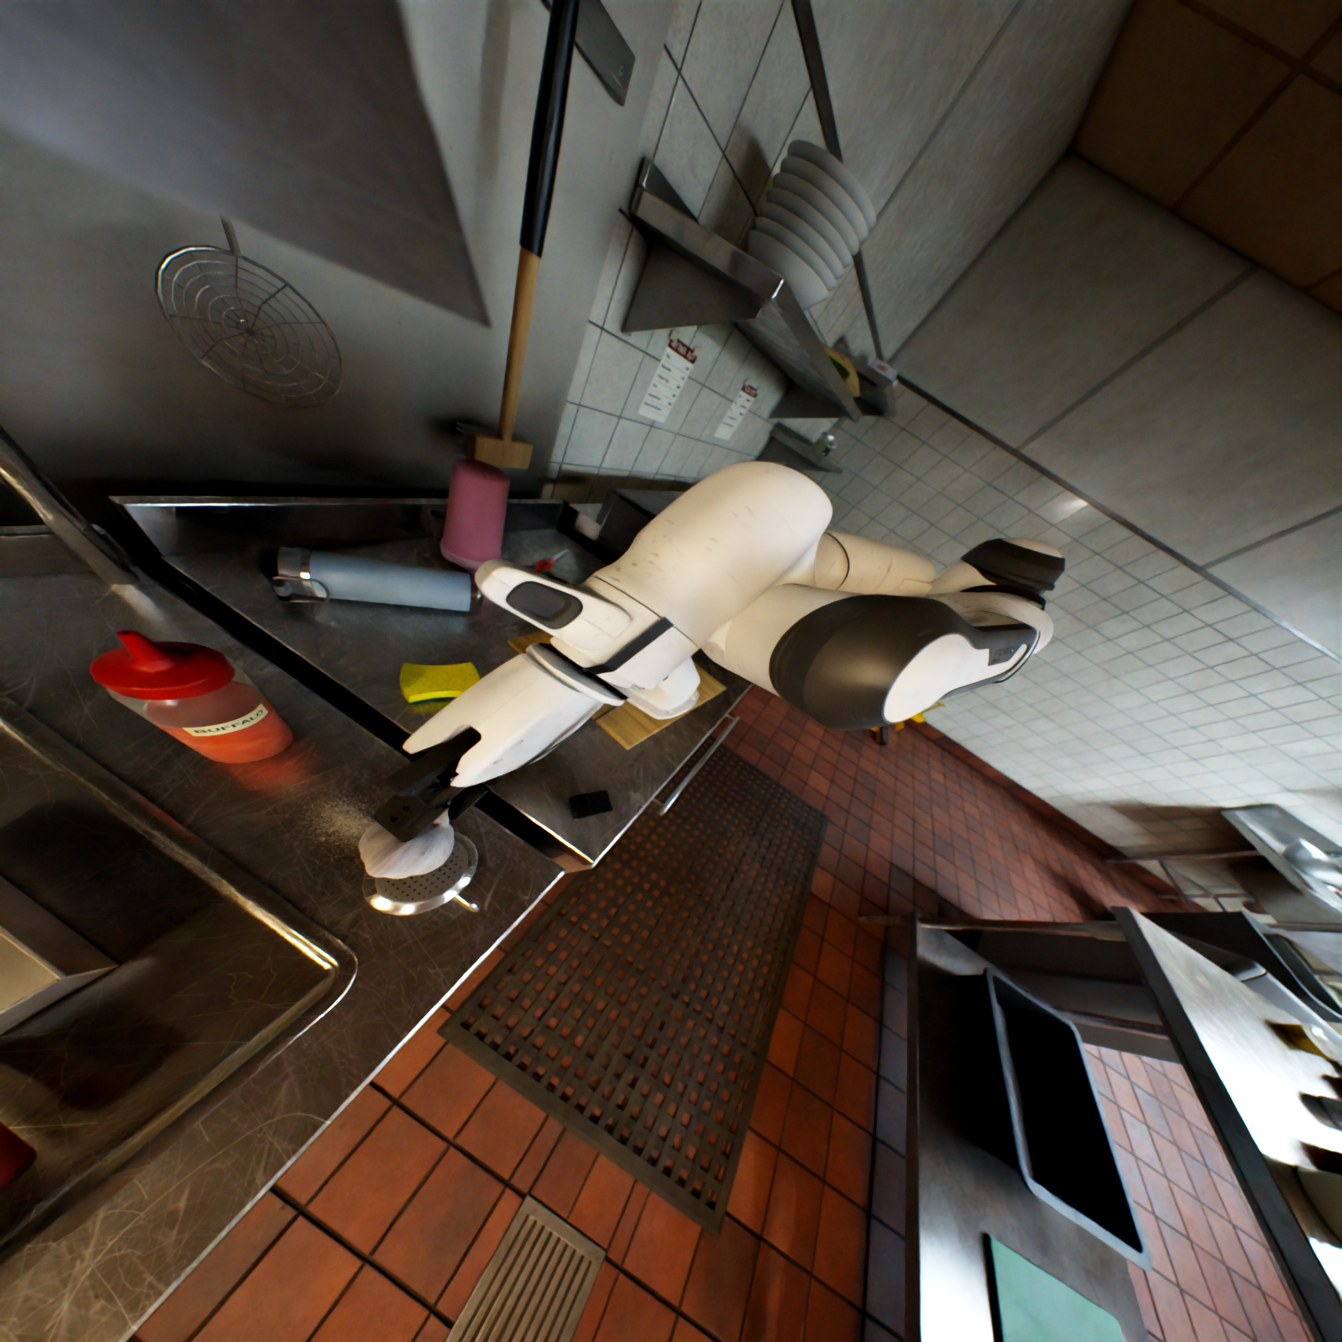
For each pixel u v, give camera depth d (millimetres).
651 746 591
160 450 440
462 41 354
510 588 157
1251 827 2253
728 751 1873
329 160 54
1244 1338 1116
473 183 433
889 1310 841
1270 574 1715
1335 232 1097
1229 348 1416
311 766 366
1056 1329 748
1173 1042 767
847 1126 1040
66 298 327
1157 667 2111
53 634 347
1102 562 1943
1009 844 2484
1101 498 1804
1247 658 1923
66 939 261
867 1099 1106
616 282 641
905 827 2102
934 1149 876
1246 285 1327
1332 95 879
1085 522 1879
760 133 600
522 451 696
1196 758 2303
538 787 463
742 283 555
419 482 693
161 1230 197
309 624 476
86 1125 231
